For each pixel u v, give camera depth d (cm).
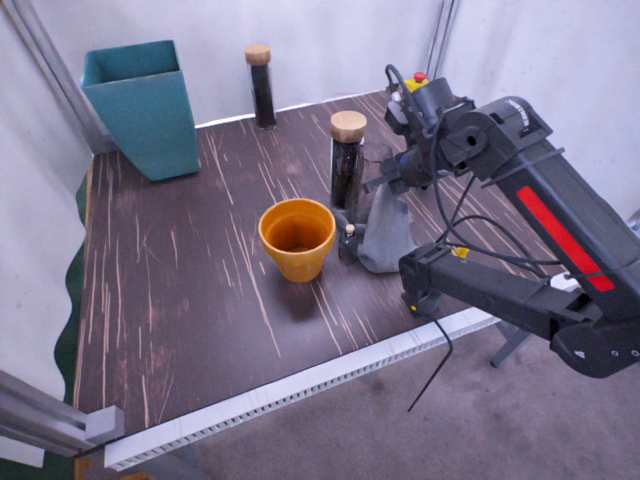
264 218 65.2
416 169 48.5
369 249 68.0
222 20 92.9
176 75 72.3
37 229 65.9
